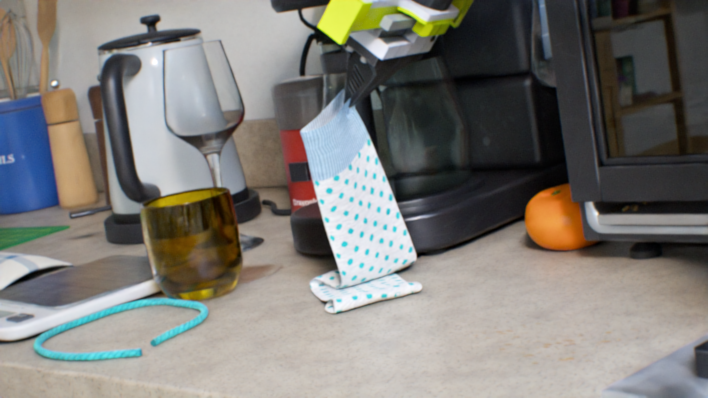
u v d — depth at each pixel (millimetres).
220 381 785
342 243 939
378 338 821
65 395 880
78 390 867
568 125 887
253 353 837
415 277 975
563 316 800
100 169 1830
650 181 853
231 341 877
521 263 961
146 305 1031
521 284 898
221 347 865
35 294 1071
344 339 833
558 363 708
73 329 996
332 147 903
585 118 876
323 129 893
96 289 1048
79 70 1858
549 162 1142
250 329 901
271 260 1135
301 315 917
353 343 820
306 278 1037
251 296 1005
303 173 1261
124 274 1093
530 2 1118
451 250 1049
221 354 848
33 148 1753
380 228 958
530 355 730
